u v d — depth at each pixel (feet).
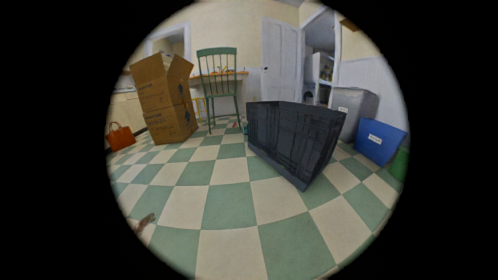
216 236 0.808
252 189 1.460
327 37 6.080
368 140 1.834
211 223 0.942
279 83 5.784
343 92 2.396
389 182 1.070
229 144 2.789
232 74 3.670
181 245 0.626
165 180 1.449
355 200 1.031
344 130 2.703
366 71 1.932
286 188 1.453
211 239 0.768
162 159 2.033
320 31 5.495
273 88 5.846
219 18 3.393
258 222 0.995
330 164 1.880
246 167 1.929
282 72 5.472
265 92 5.778
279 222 0.983
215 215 1.045
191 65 2.690
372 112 2.147
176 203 1.095
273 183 1.560
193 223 0.897
